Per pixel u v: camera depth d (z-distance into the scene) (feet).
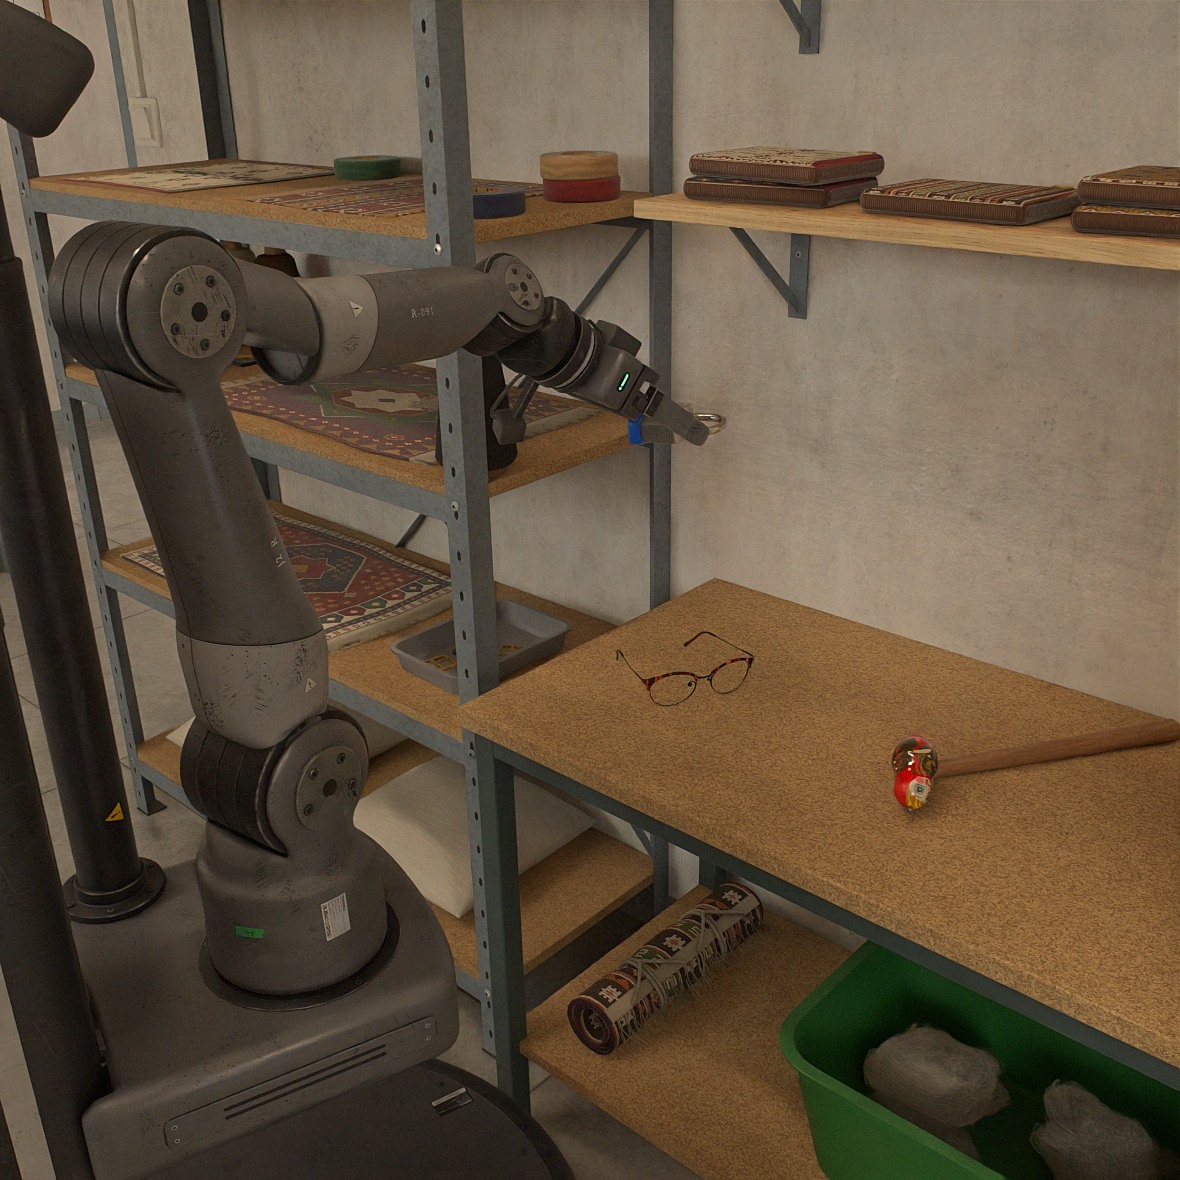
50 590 3.224
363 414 5.521
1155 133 3.787
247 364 6.442
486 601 4.850
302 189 5.478
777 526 5.209
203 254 2.551
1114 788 3.942
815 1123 4.339
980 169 4.177
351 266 6.552
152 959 3.418
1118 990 3.127
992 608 4.656
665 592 5.703
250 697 2.958
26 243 14.308
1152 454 4.089
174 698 8.919
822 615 5.137
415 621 6.095
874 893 3.495
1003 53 4.011
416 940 3.464
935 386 4.531
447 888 5.875
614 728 4.349
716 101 4.774
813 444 4.962
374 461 4.977
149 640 9.786
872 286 4.576
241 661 2.915
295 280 2.916
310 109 6.381
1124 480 4.177
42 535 3.168
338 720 3.162
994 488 4.500
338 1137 4.286
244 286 2.666
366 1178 4.130
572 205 4.779
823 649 4.859
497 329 3.433
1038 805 3.866
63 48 2.631
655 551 5.567
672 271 5.164
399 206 4.824
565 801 6.743
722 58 4.699
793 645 4.896
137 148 7.570
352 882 3.225
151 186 5.673
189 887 3.703
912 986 4.943
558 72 5.240
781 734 4.287
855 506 4.921
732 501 5.328
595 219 4.764
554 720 4.409
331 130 6.323
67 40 2.636
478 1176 4.127
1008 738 4.229
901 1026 4.949
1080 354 4.145
